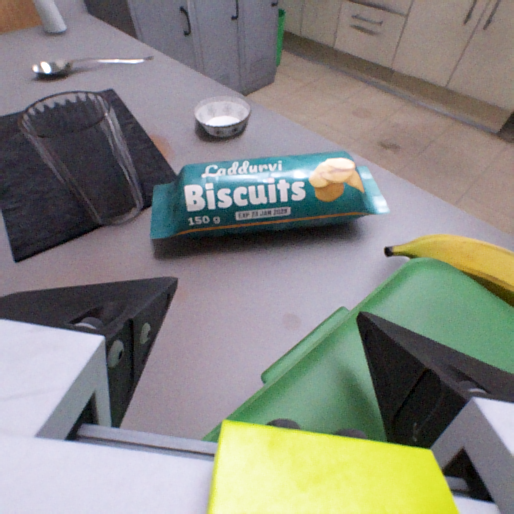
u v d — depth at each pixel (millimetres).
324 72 2123
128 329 76
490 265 235
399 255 258
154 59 524
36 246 278
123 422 199
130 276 265
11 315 63
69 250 281
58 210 305
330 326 181
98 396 62
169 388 211
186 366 220
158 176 336
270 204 247
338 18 1874
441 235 257
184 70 499
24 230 289
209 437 135
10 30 1217
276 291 257
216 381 214
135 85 469
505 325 161
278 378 150
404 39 1687
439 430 72
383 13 1688
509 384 79
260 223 259
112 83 472
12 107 428
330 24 1927
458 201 1374
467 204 1362
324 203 253
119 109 419
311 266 272
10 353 52
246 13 1577
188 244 286
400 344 94
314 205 253
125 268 270
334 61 2116
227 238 290
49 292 80
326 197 250
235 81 1783
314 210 256
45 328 58
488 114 1664
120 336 71
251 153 368
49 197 316
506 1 1342
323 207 255
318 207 254
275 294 255
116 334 66
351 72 2075
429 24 1572
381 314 164
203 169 246
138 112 423
